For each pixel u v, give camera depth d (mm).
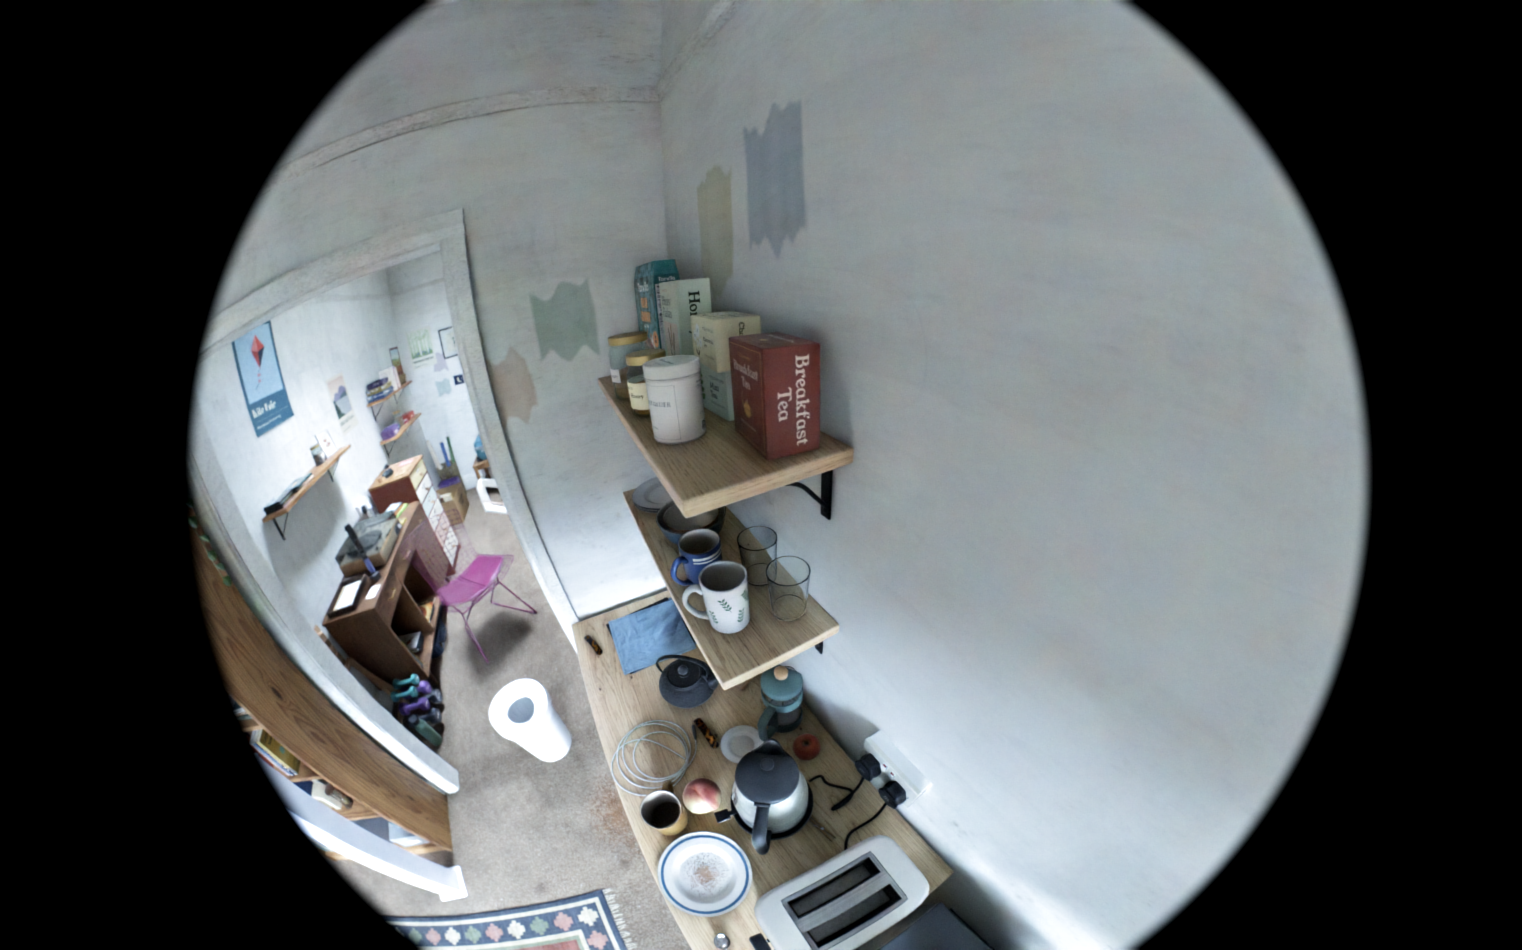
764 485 433
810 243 439
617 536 1139
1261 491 124
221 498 364
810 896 420
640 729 828
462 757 1260
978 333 295
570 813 1157
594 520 1078
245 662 341
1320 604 81
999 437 307
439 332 2949
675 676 894
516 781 1233
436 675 1653
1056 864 285
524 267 720
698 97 537
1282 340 93
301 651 584
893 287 357
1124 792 217
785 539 743
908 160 281
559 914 740
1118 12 70
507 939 567
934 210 283
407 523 1854
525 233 685
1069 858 268
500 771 1256
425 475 2366
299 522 1075
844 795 681
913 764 551
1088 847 245
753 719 867
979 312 287
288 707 448
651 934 749
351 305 1766
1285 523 109
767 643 613
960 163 242
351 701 734
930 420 371
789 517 702
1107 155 145
